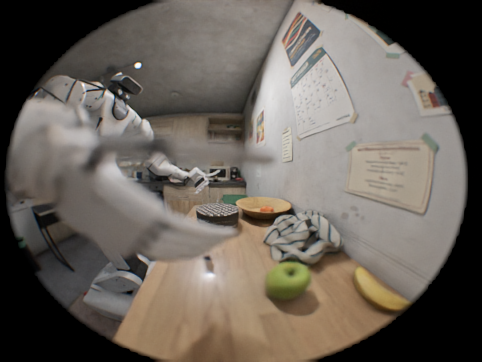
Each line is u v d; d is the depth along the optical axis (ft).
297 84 1.310
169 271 0.598
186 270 0.641
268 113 2.697
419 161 0.236
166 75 2.824
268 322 0.243
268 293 0.422
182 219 0.289
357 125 0.665
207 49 1.817
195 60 2.277
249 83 3.788
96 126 0.725
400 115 0.280
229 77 3.396
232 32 1.169
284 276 0.435
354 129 0.706
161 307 0.285
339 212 0.908
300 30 0.536
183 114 6.671
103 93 0.540
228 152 0.237
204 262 0.755
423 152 0.200
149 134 0.186
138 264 1.255
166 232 0.256
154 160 2.131
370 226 0.562
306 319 0.216
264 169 3.189
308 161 1.428
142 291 0.357
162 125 5.671
